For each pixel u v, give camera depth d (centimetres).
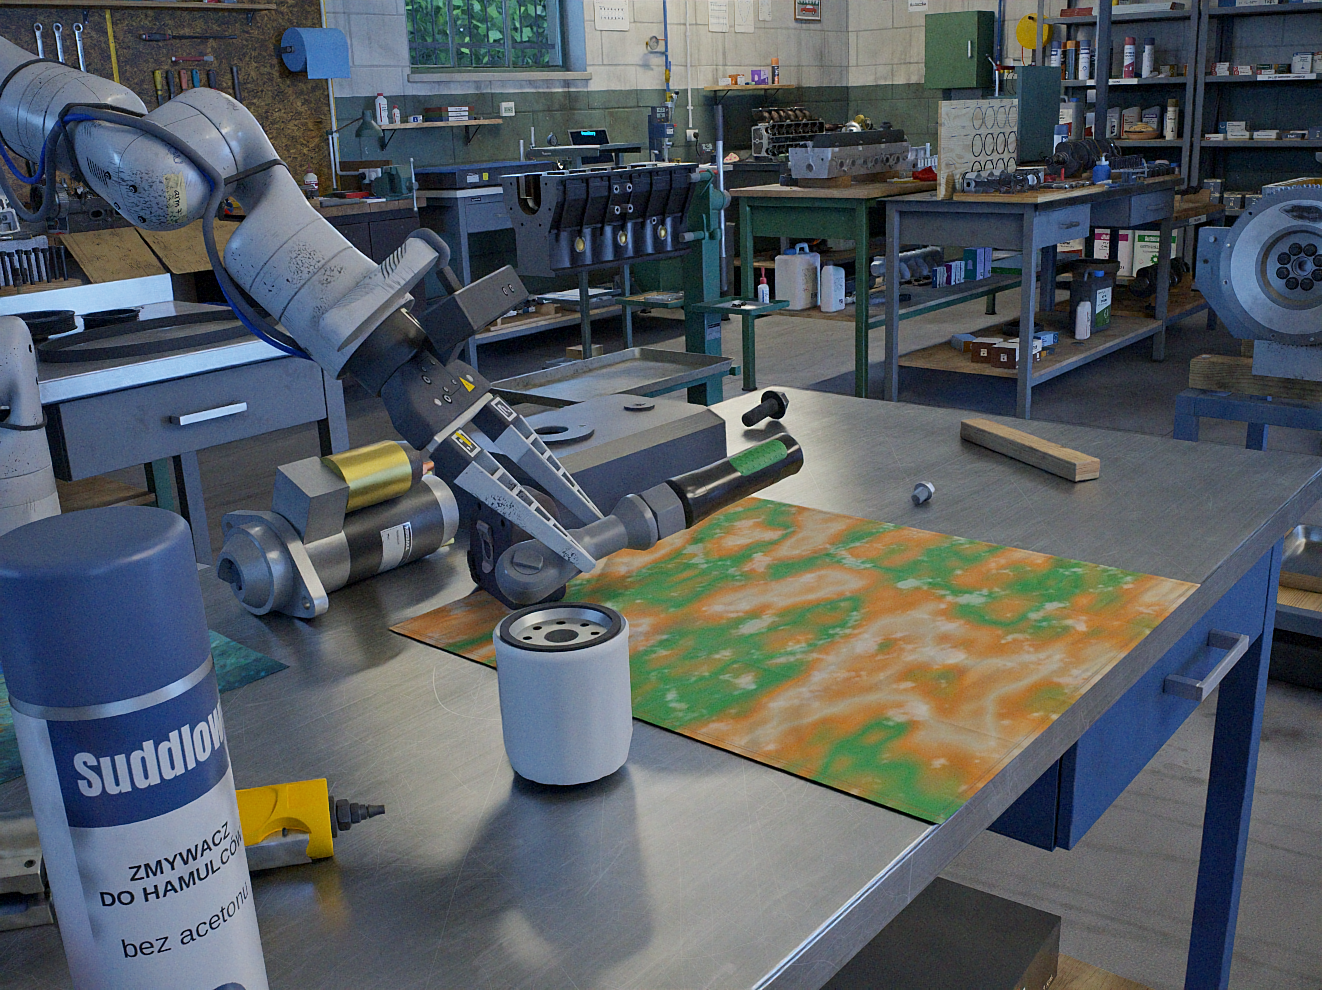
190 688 40.1
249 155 81.0
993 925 146.8
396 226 568.4
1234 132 727.9
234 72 555.1
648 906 59.8
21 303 250.1
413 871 63.3
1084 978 149.6
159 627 38.8
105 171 77.9
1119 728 96.7
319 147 597.7
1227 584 102.8
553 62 742.4
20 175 90.6
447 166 624.4
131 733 38.7
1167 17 767.9
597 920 58.9
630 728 71.6
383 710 80.9
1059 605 92.8
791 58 877.9
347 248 81.5
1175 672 106.0
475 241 684.7
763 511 117.2
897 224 496.6
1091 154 547.1
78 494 290.2
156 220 78.7
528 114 699.1
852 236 513.2
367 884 62.4
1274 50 746.5
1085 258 687.1
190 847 40.8
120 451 205.3
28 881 58.1
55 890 40.9
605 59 738.2
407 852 65.0
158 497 289.1
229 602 100.4
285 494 95.9
